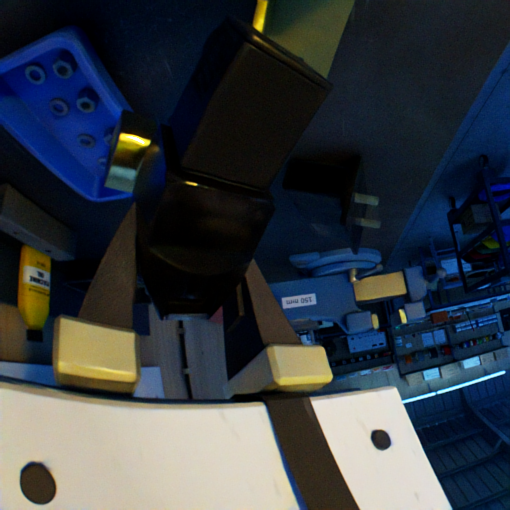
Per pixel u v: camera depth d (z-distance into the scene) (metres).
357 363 6.005
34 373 0.188
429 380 6.386
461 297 7.275
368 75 0.239
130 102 0.164
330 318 0.634
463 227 2.993
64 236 0.231
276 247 0.542
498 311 7.182
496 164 2.651
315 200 0.320
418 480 0.080
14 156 0.113
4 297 0.164
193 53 0.160
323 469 0.059
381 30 0.202
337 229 0.405
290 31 0.173
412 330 6.574
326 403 0.076
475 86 0.286
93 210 0.247
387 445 0.080
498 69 1.576
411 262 5.392
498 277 2.303
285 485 0.051
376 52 0.220
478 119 1.975
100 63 0.118
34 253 0.222
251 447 0.051
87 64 0.099
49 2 0.060
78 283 0.342
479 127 2.065
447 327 6.858
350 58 0.217
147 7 0.113
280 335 0.086
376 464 0.074
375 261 0.723
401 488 0.074
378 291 0.706
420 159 0.390
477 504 3.756
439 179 2.659
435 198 3.024
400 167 0.396
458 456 5.102
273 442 0.056
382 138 0.328
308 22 0.172
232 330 0.089
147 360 0.630
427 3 0.190
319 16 0.171
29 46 0.059
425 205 3.127
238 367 0.083
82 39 0.092
